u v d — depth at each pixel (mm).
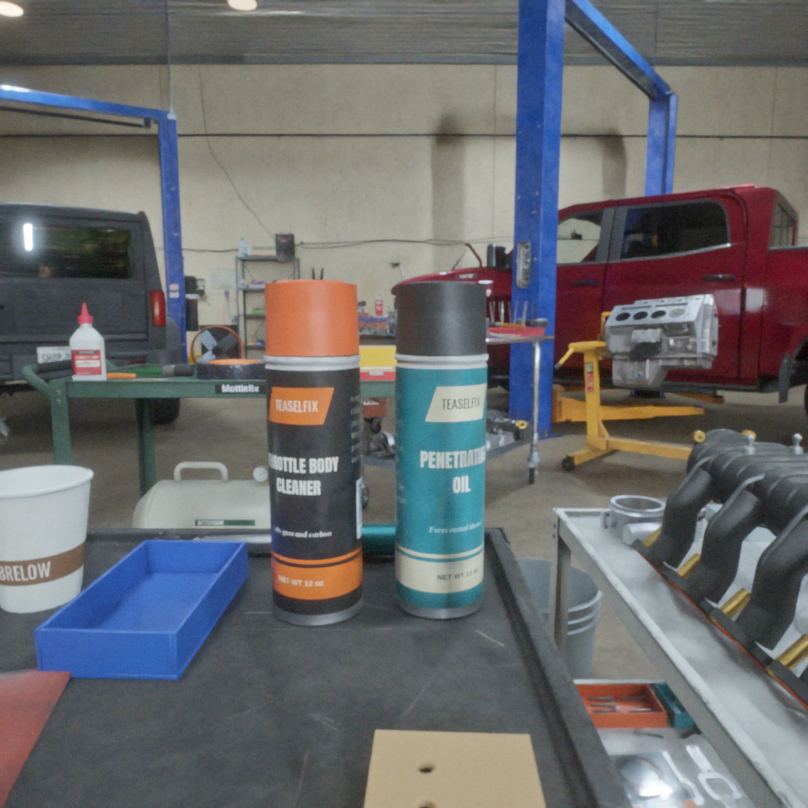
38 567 444
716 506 1203
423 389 419
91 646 365
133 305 5102
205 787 283
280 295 403
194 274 10428
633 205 5448
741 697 645
